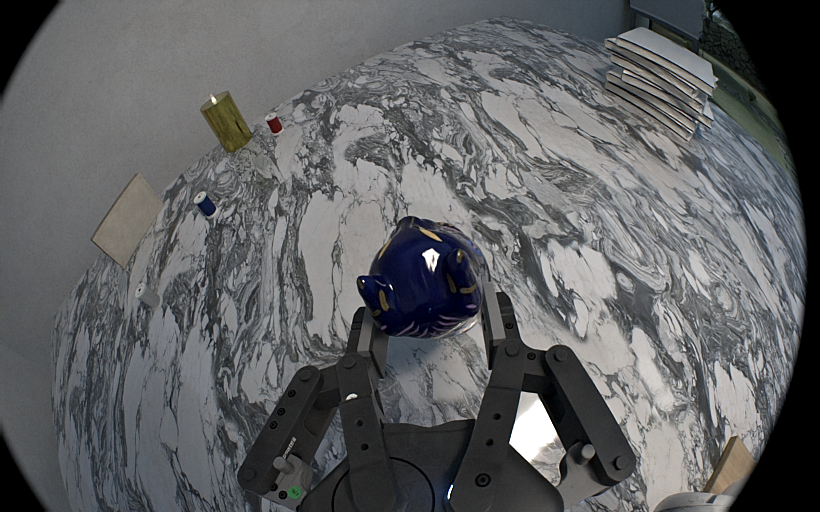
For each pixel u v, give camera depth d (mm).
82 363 385
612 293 278
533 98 500
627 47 363
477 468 71
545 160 402
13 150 294
